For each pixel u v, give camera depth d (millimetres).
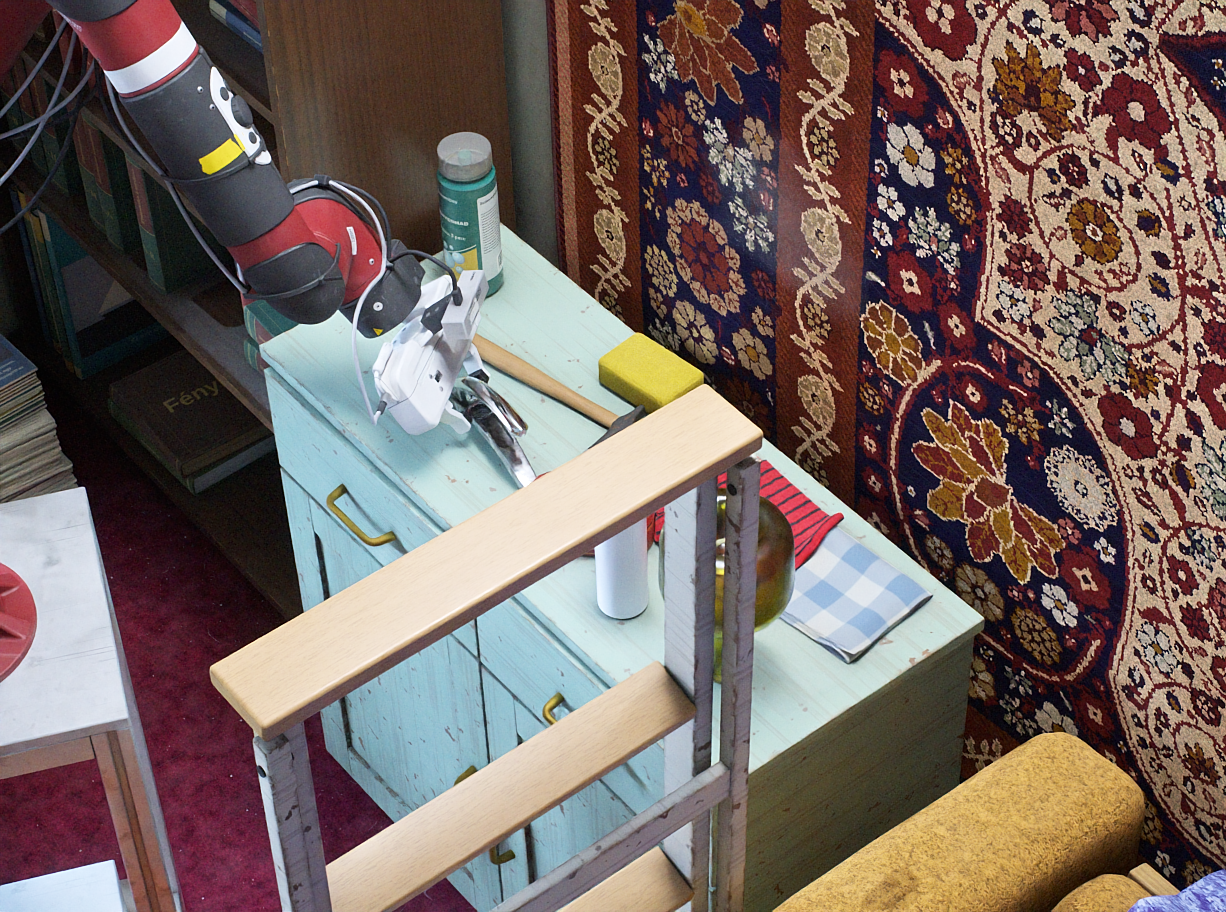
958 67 2412
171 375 3958
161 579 3881
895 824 2878
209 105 2547
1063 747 2617
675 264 2988
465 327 2794
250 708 1877
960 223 2520
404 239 3154
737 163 2782
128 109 2551
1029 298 2488
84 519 2832
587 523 1995
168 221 3549
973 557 2780
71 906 3168
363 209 3082
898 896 2479
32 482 3829
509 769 2222
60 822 3572
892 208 2600
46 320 4073
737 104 2730
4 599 2740
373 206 3090
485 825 2194
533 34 3048
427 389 2831
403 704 3213
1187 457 2412
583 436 2920
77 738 2644
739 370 2979
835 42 2544
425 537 2884
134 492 4008
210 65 2562
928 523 2816
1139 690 2656
